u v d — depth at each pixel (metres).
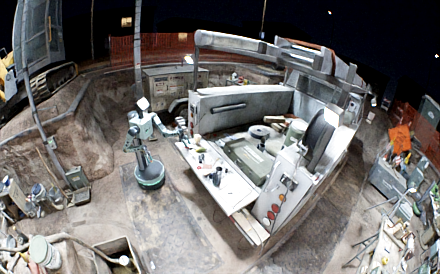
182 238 1.869
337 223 2.088
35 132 1.335
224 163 1.936
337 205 2.421
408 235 0.739
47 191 1.726
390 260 0.665
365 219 2.064
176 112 3.898
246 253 1.770
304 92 3.000
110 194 2.218
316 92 2.770
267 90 2.773
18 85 1.189
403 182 2.012
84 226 1.627
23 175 1.290
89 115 2.654
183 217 2.136
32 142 1.337
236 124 2.713
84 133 2.152
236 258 1.708
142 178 2.300
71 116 1.754
